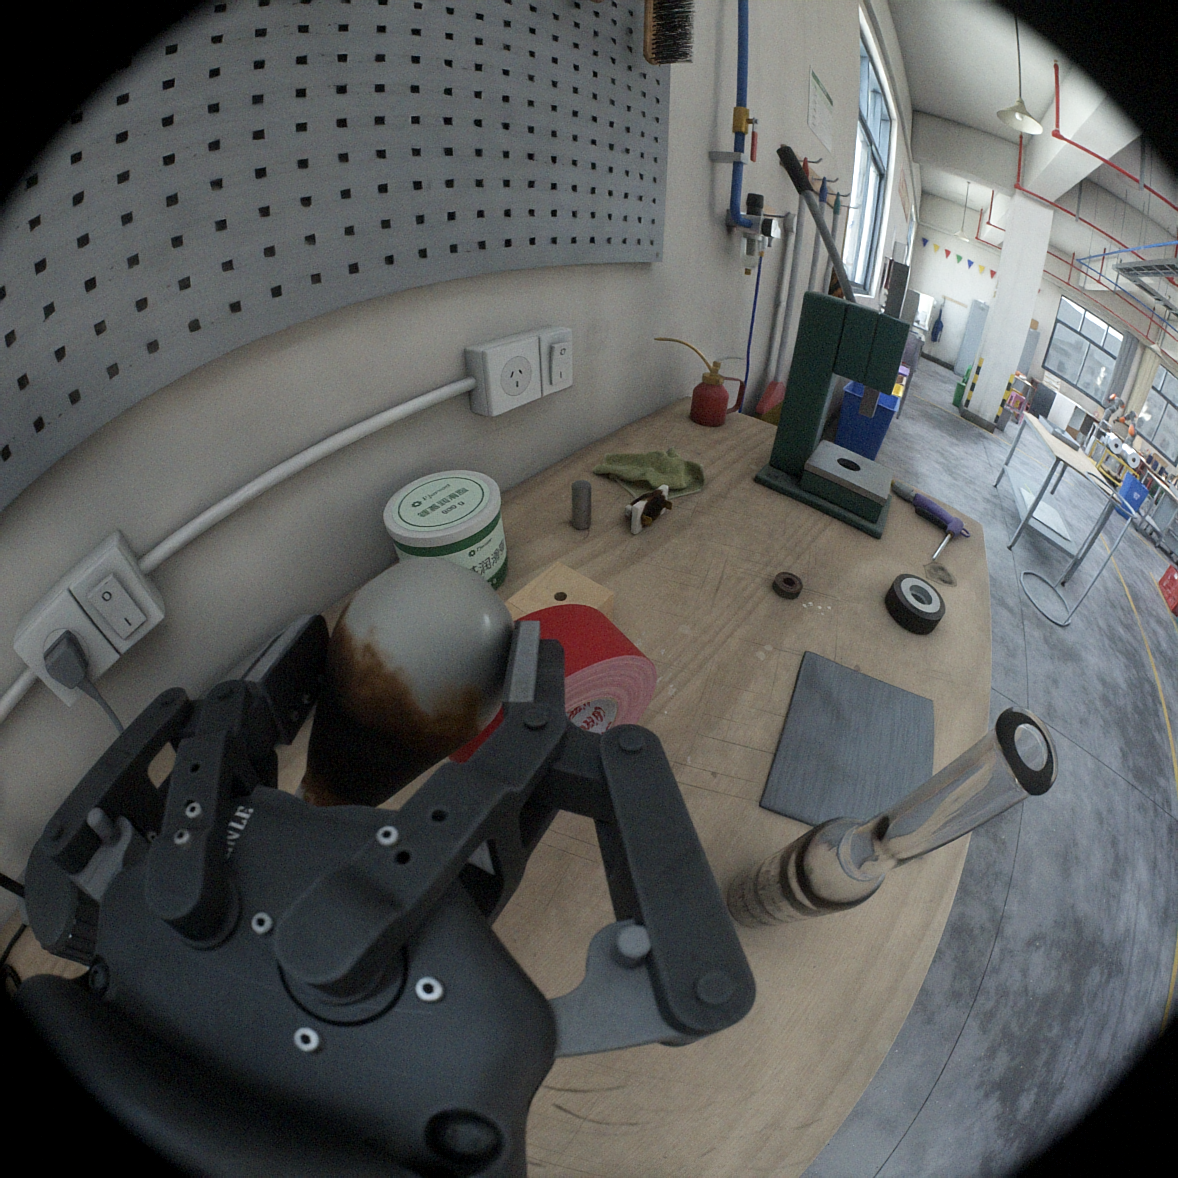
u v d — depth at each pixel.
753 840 0.295
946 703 0.372
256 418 0.297
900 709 0.366
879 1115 0.371
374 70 0.145
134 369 0.167
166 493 0.249
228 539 0.322
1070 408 4.117
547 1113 0.144
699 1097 0.152
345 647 0.101
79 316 0.103
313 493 0.386
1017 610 1.640
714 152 0.525
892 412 1.874
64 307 0.087
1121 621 1.568
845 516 0.586
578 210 0.421
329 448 0.361
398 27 0.117
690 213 0.603
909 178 2.728
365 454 0.417
